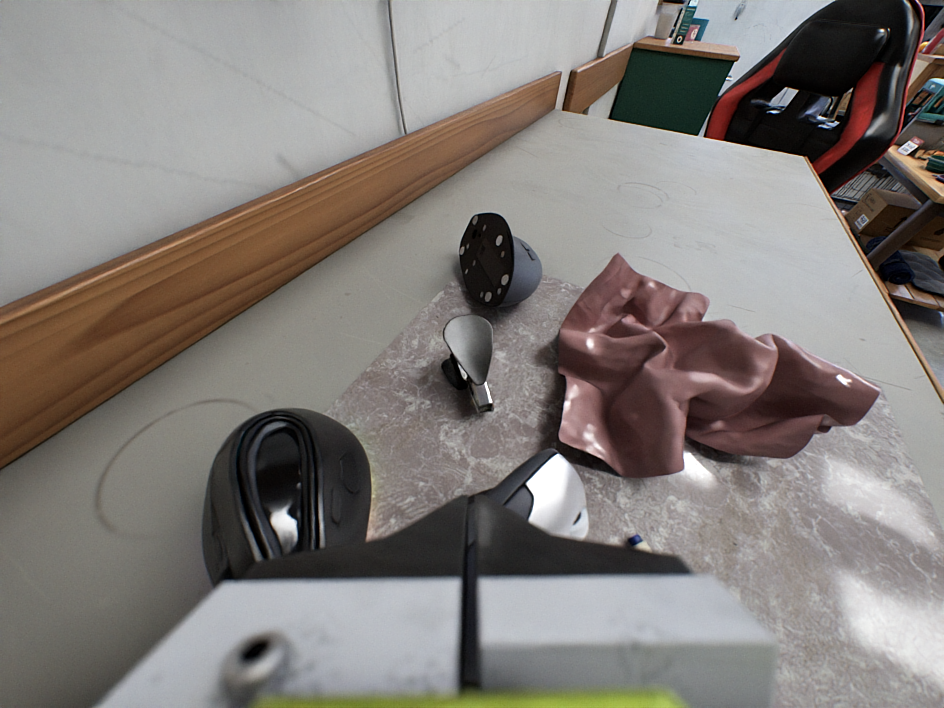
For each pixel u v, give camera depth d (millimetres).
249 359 242
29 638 138
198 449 196
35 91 154
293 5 235
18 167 158
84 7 158
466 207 425
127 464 187
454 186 466
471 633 115
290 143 271
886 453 222
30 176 162
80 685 130
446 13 374
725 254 387
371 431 209
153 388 221
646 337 211
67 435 196
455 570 56
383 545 65
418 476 192
